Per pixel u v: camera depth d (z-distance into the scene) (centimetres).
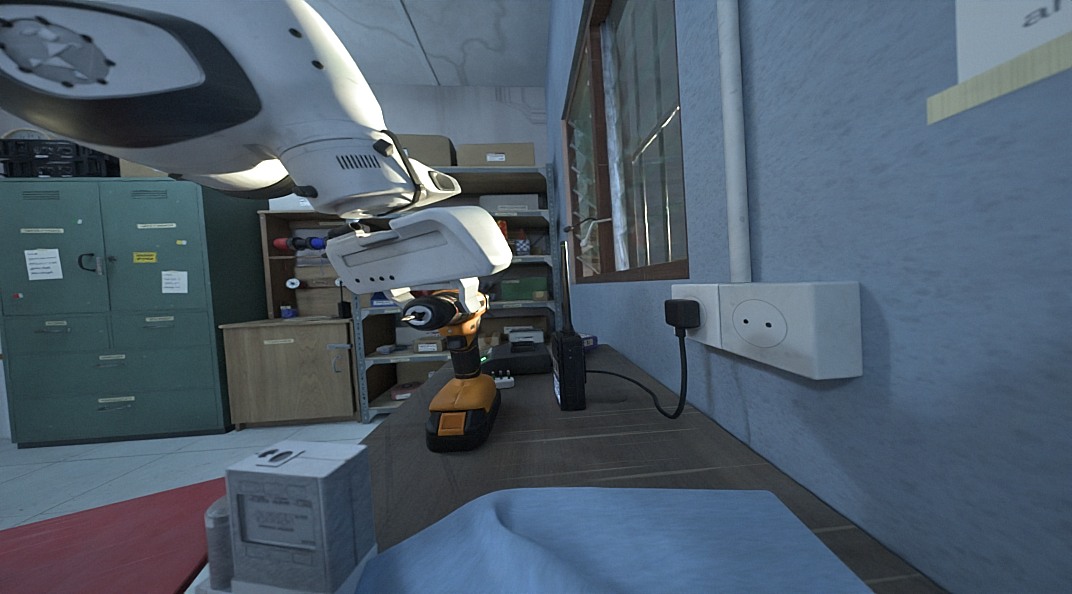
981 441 13.6
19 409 143.7
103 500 105.5
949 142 13.9
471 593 14.8
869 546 16.7
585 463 25.5
